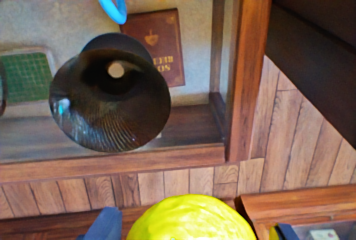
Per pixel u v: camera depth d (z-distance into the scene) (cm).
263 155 165.1
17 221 167.4
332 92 37.0
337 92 36.0
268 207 170.6
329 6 36.3
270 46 54.5
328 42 37.0
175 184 169.3
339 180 181.7
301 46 43.6
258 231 159.7
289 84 143.7
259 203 173.1
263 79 140.9
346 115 34.6
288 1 46.5
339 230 176.0
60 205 168.3
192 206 12.3
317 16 39.0
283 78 141.7
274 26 52.2
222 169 167.2
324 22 37.5
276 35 51.6
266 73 139.4
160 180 166.5
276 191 180.4
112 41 35.3
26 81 55.3
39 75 54.3
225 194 177.6
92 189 164.7
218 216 12.1
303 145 164.4
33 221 167.2
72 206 169.6
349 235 178.1
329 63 37.1
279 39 50.6
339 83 35.5
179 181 168.4
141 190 168.9
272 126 155.5
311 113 153.9
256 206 171.4
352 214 168.1
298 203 172.6
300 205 171.4
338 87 35.7
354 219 165.3
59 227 163.9
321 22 38.2
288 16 46.8
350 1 32.5
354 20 32.1
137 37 53.4
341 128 35.7
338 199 174.5
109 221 11.9
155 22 52.3
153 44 54.3
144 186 167.6
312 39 40.5
